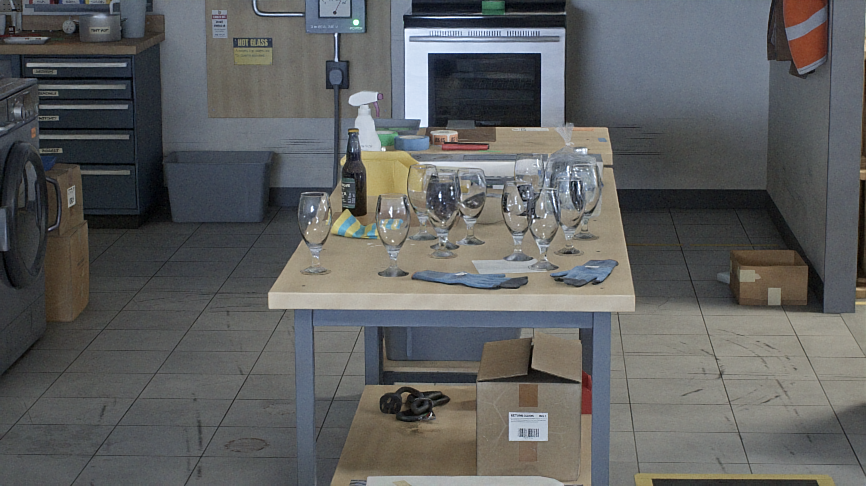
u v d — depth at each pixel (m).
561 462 5.307
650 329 7.856
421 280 4.615
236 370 7.274
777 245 9.479
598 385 4.546
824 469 6.086
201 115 10.526
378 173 5.726
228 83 10.467
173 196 10.108
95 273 8.945
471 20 9.509
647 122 10.394
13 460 6.219
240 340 7.716
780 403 6.807
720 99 10.350
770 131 10.242
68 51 9.745
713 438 6.410
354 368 7.293
